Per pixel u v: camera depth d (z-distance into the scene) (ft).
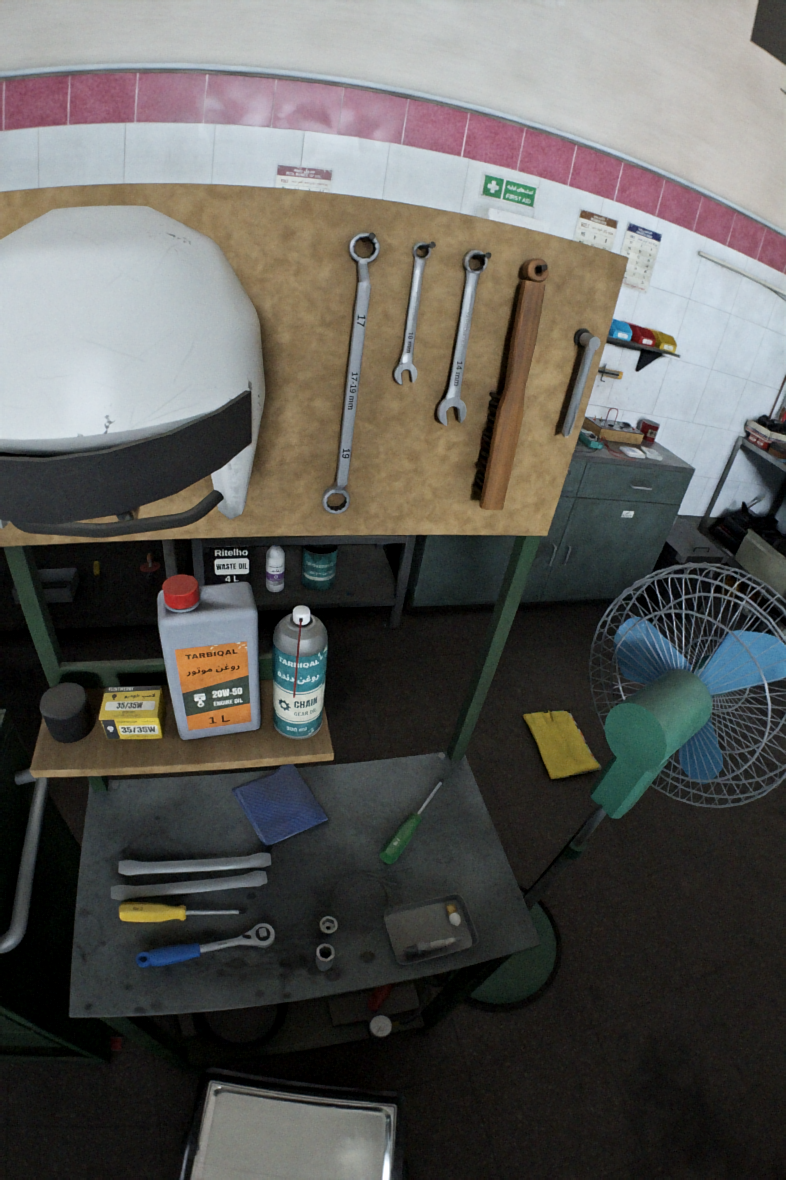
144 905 2.221
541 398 1.895
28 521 0.771
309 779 3.066
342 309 1.546
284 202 1.304
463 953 2.356
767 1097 3.428
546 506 2.214
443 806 3.043
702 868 5.583
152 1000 1.951
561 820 6.010
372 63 4.827
